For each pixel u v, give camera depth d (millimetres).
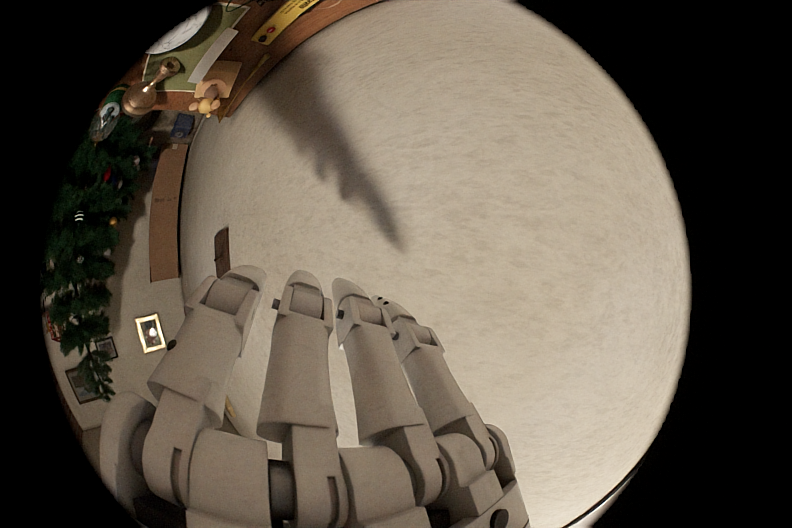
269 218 235
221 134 373
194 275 702
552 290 87
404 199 134
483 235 109
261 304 282
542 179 77
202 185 503
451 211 117
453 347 132
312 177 180
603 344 63
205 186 469
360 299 72
